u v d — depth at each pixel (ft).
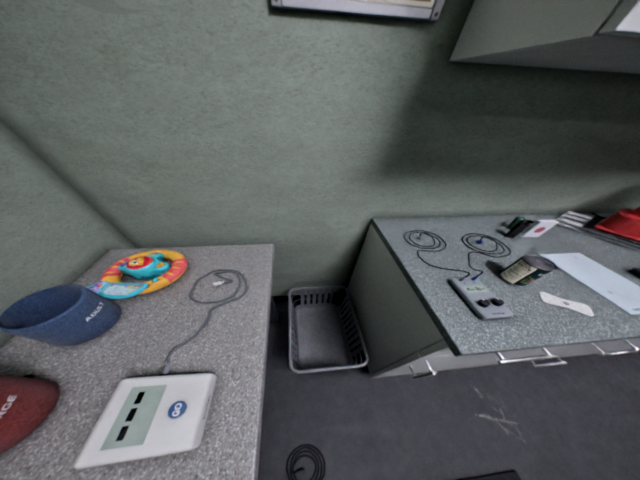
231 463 1.059
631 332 1.507
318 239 3.010
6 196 1.545
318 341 3.895
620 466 2.707
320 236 2.960
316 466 2.599
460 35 1.401
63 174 1.903
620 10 0.737
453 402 3.206
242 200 2.329
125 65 1.369
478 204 2.747
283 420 2.956
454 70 1.561
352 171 2.168
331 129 1.814
